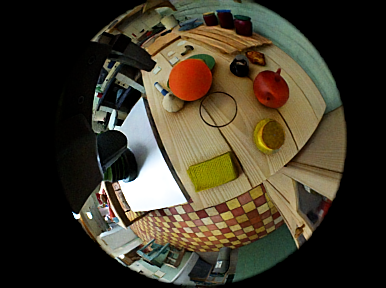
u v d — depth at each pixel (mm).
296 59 105
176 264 446
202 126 218
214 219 928
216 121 208
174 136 240
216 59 221
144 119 343
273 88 115
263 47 165
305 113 126
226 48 184
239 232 778
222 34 192
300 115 135
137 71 996
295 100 140
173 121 245
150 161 313
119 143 79
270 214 687
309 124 121
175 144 237
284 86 105
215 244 845
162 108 263
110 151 63
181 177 225
